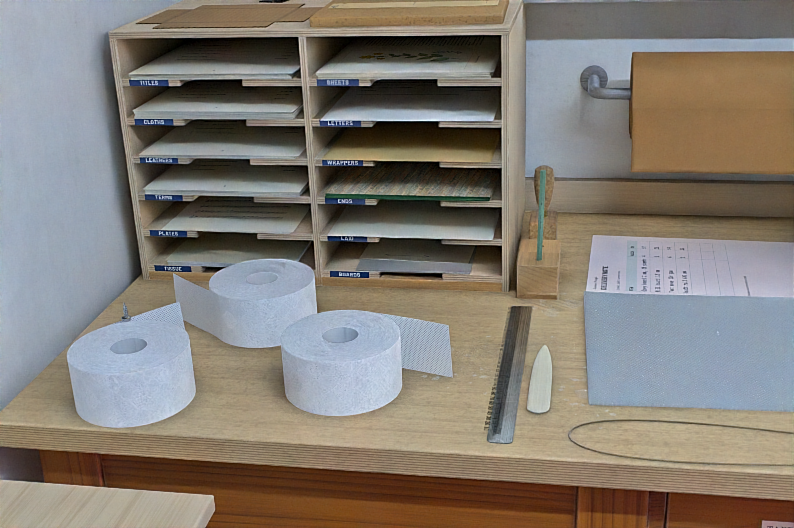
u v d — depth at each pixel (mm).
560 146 1577
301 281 1232
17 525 991
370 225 1364
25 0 1161
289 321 1209
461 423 1037
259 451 1030
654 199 1561
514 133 1334
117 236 1407
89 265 1331
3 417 1086
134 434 1050
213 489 1103
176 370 1068
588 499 1018
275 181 1366
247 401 1096
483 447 995
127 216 1436
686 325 1210
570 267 1394
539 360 1146
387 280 1350
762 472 940
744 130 1369
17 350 1168
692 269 1369
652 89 1375
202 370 1165
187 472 1101
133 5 1433
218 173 1410
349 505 1079
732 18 1463
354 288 1359
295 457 1025
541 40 1522
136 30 1288
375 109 1317
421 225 1356
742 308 1253
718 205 1547
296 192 1323
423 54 1332
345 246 1438
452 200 1289
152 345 1091
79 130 1294
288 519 1100
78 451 1071
